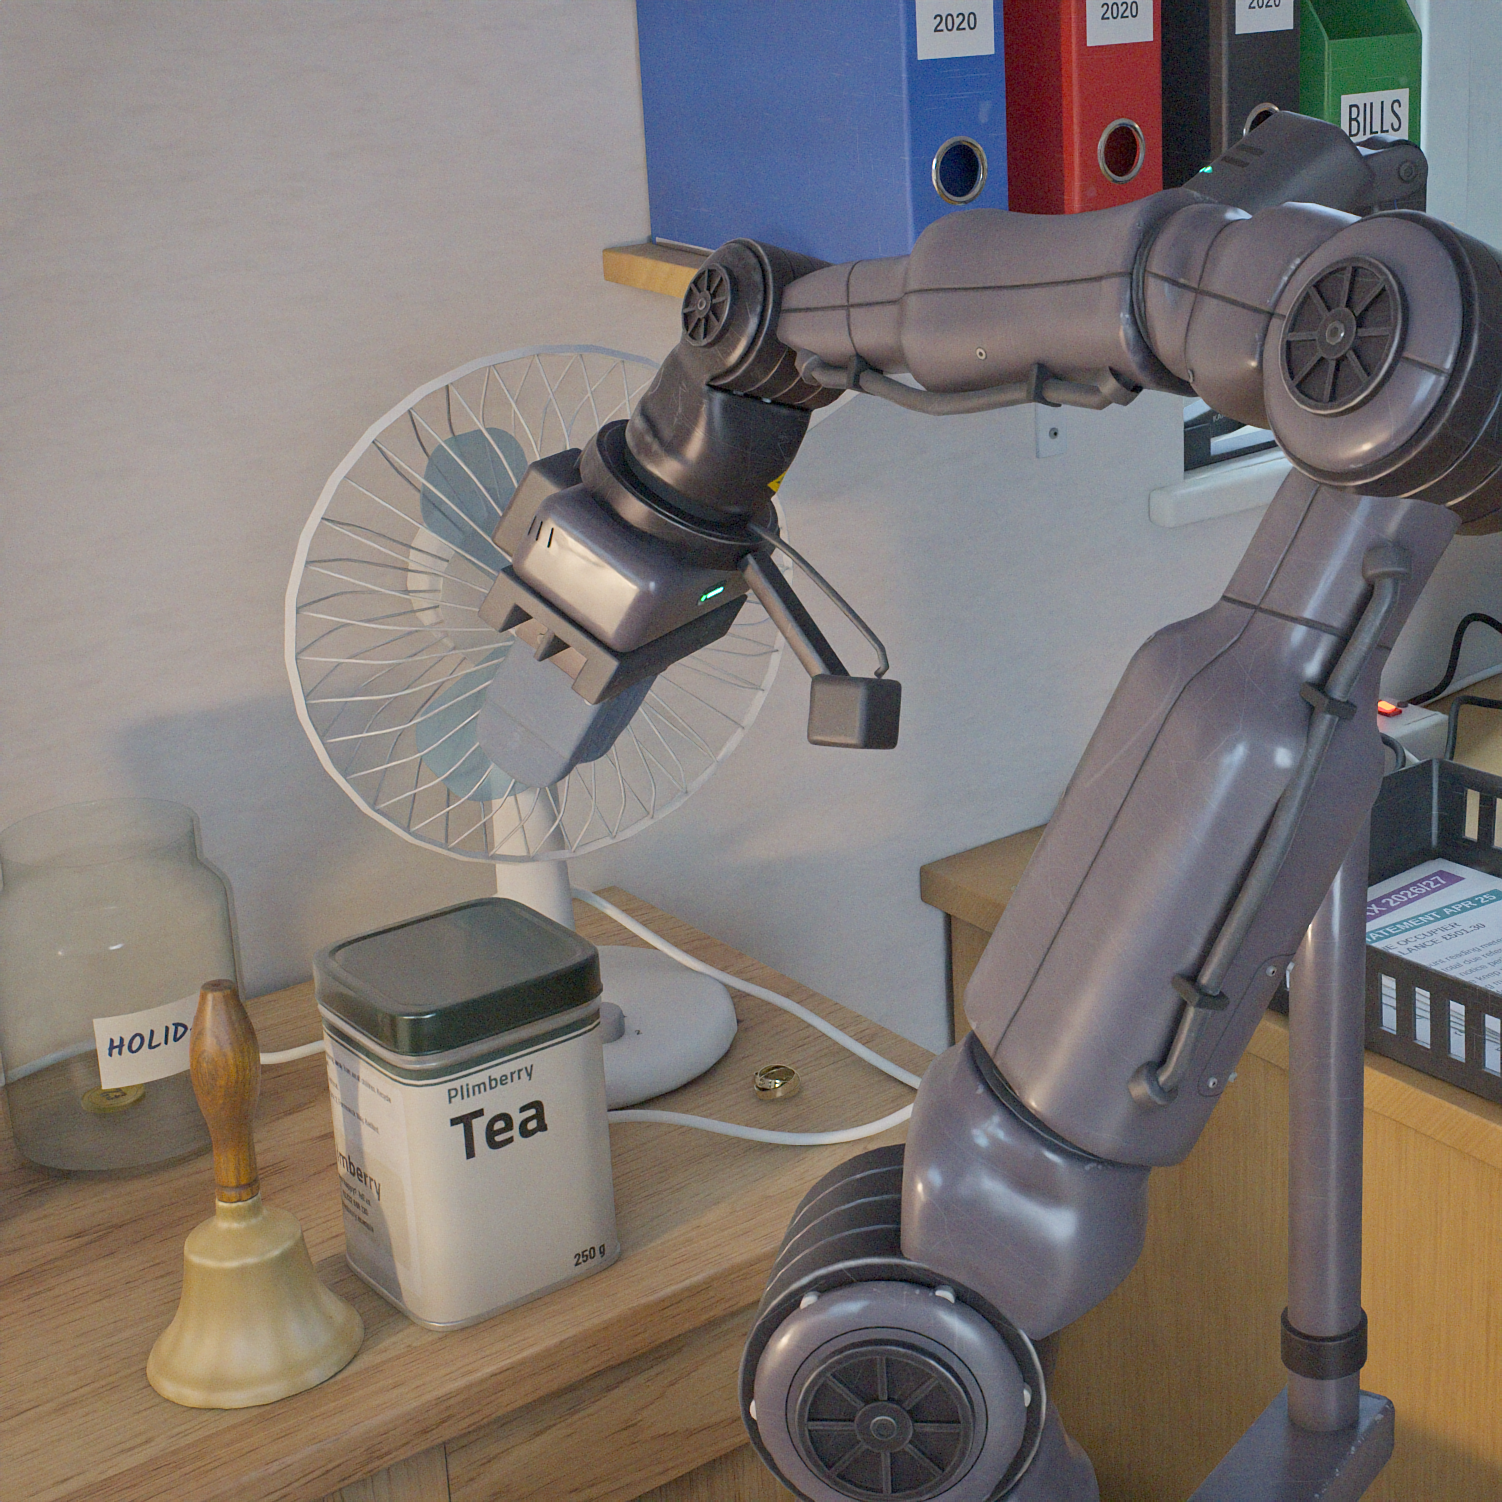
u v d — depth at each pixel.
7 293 1.249
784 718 1.621
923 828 1.718
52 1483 0.987
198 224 1.306
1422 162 1.092
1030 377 0.773
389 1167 1.079
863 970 1.706
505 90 1.406
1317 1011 0.888
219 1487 0.986
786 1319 0.699
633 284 1.447
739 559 0.909
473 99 1.395
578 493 0.894
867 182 1.310
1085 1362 1.714
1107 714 0.697
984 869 1.710
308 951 1.428
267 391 1.348
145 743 1.341
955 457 1.673
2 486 1.266
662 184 1.457
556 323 1.456
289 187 1.335
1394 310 0.642
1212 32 1.413
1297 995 0.891
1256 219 0.706
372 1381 1.051
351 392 1.380
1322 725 0.663
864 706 0.887
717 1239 1.155
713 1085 1.293
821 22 1.313
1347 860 0.885
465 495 1.285
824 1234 0.717
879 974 1.717
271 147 1.324
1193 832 0.666
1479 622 2.079
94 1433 1.018
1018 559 1.728
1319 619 0.669
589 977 1.095
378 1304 1.105
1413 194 1.095
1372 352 0.646
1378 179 1.086
